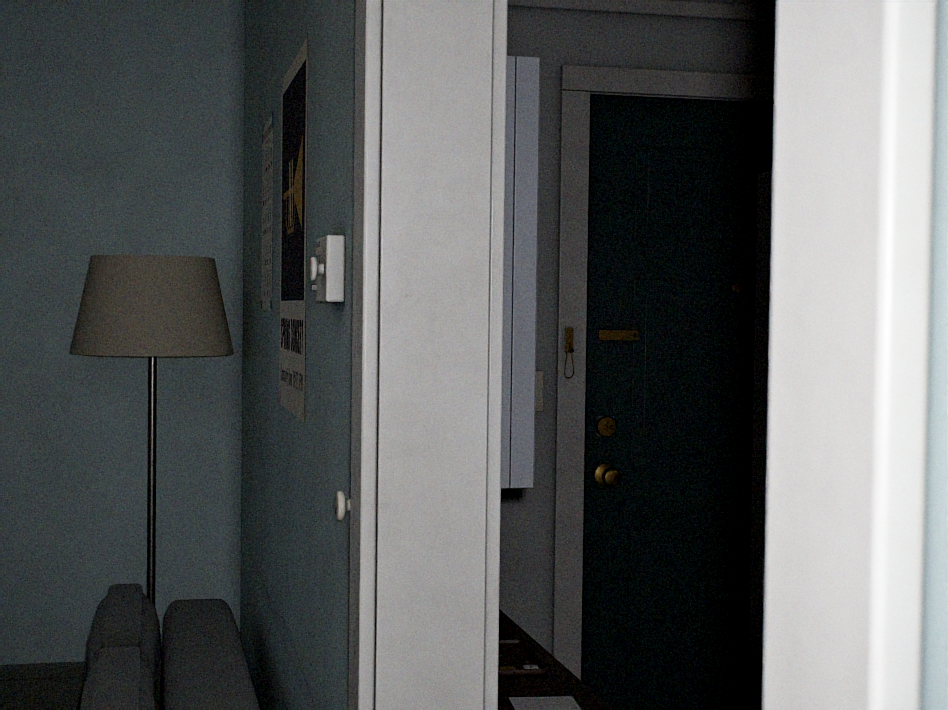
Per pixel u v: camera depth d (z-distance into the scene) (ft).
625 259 13.108
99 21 11.982
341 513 5.321
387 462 4.938
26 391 11.952
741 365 13.402
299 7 7.688
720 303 13.321
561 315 12.920
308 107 7.216
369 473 4.942
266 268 9.776
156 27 12.088
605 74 12.928
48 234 11.948
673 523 13.304
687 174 13.196
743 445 13.435
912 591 1.440
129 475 12.166
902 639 1.439
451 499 4.994
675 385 13.242
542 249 12.920
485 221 4.987
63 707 10.384
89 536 12.109
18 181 11.880
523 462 5.559
